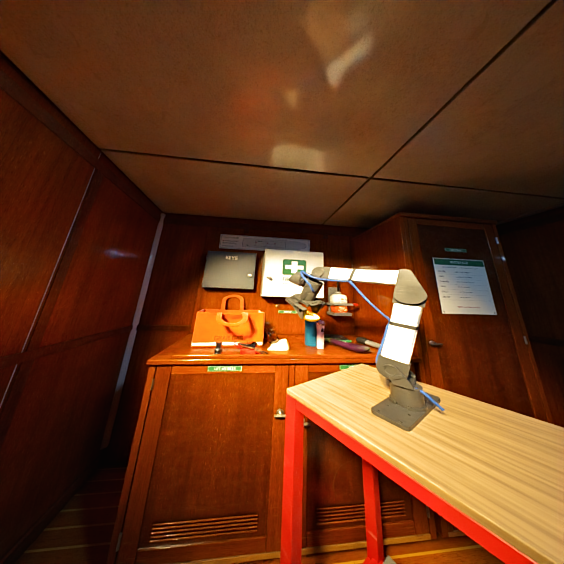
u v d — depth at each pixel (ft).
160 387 2.009
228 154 2.330
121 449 2.956
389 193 3.066
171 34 1.270
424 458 0.900
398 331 1.429
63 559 1.845
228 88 1.590
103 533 2.053
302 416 1.473
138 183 3.004
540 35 1.221
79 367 2.361
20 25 1.250
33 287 1.769
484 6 1.110
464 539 2.098
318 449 2.045
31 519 1.962
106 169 2.453
